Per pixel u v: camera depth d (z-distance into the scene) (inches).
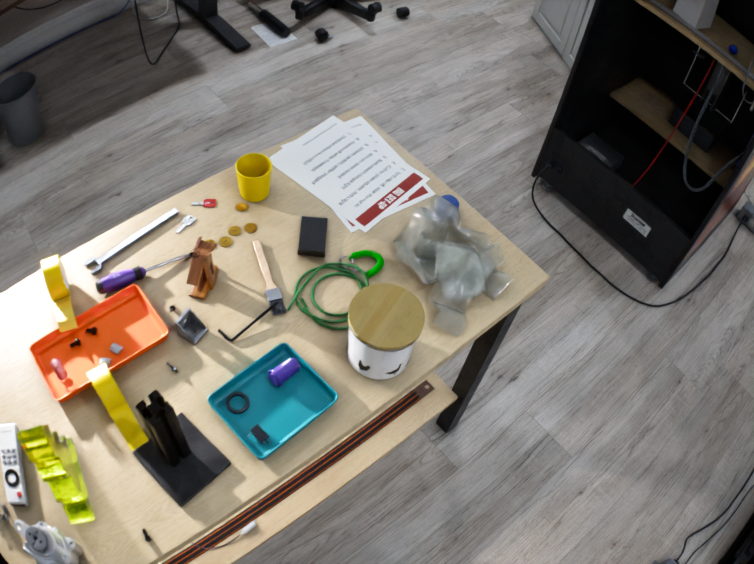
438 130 102.79
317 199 52.11
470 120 105.25
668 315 85.63
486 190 95.88
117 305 44.03
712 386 79.14
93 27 113.04
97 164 91.09
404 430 62.80
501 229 91.57
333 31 116.98
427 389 65.66
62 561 29.32
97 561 32.99
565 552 64.45
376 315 40.44
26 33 103.04
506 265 50.16
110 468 36.99
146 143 94.60
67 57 106.72
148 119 97.86
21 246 80.68
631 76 96.49
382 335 39.62
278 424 40.30
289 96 104.11
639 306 86.03
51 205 85.54
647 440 73.66
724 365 81.38
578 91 85.60
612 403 76.47
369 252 48.82
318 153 55.19
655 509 68.01
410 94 107.62
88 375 37.56
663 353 81.69
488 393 75.85
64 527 33.88
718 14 76.88
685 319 85.53
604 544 65.16
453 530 65.33
